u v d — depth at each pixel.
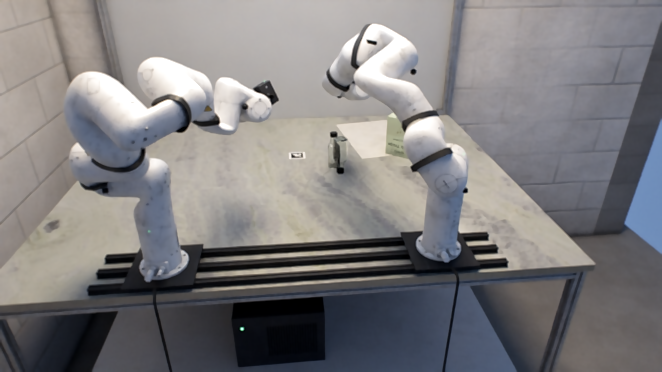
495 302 2.402
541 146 2.617
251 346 1.711
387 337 1.891
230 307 2.047
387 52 1.127
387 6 2.135
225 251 1.291
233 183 1.700
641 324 2.264
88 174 0.962
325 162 1.865
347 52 1.200
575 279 1.303
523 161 2.651
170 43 2.110
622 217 2.923
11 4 1.741
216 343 1.862
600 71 2.440
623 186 2.810
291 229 1.425
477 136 2.544
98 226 1.439
